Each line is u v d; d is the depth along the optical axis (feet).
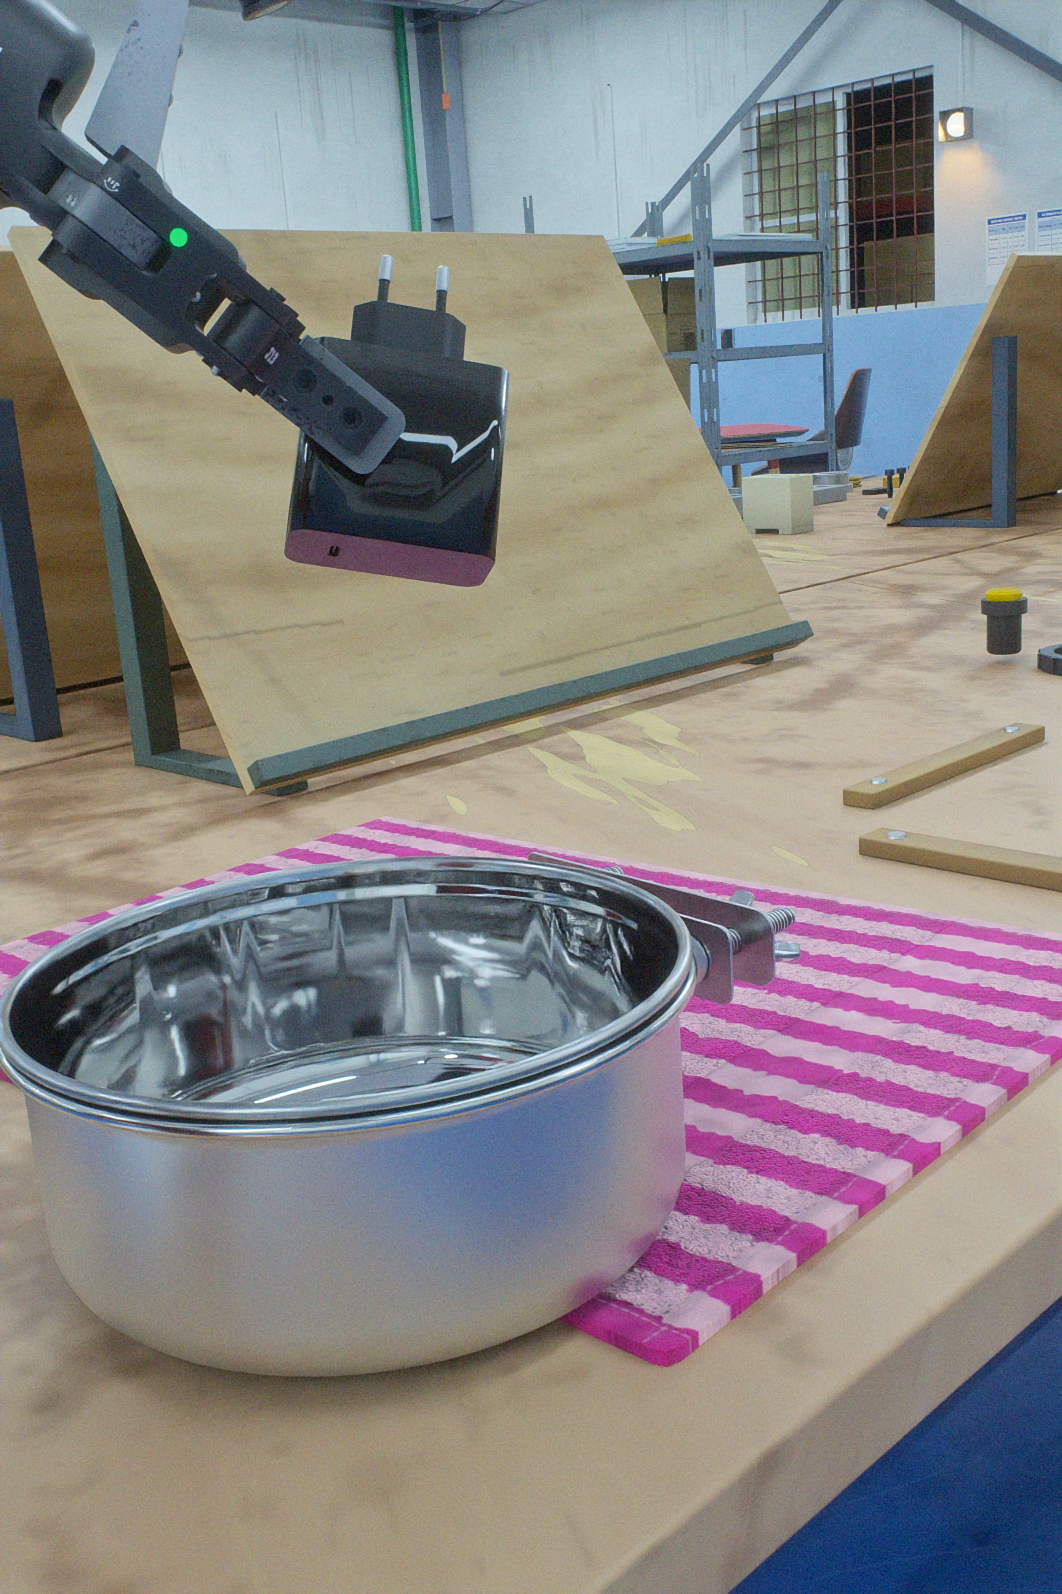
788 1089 1.434
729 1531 0.962
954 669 3.346
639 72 39.414
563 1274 1.052
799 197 37.375
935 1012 1.578
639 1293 1.132
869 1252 1.186
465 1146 0.995
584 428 3.451
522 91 42.260
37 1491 0.989
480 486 1.547
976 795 2.385
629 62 39.562
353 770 2.835
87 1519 0.960
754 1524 0.981
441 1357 1.036
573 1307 1.079
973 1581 4.370
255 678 2.695
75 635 3.748
